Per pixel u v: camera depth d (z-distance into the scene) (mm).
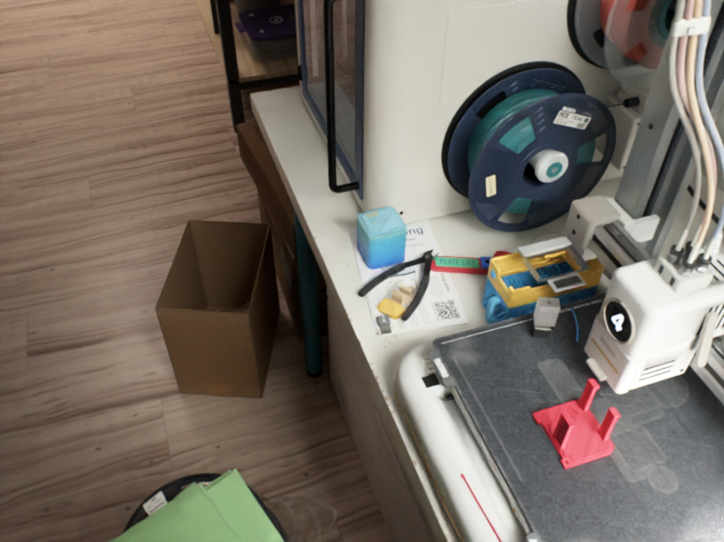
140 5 3232
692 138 457
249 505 918
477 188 824
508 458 590
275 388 1643
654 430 610
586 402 611
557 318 707
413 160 858
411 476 696
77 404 1607
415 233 923
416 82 781
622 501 561
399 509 1238
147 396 1625
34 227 2067
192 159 2325
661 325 550
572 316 709
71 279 1907
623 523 548
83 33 3017
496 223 875
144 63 2817
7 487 1453
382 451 1266
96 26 3068
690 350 597
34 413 1588
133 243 2016
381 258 862
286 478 1473
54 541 1369
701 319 565
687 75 400
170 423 1571
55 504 1426
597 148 931
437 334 799
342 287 853
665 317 543
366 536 1381
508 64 805
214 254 1699
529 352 674
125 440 1538
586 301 725
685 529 544
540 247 758
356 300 837
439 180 895
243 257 1700
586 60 836
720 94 640
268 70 2326
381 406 756
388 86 781
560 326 699
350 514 1415
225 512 913
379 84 784
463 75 795
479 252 901
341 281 861
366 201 919
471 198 828
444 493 621
